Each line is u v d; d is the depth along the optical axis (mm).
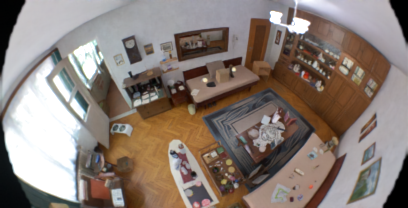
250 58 3803
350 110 1644
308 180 1228
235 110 3023
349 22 648
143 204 1466
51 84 846
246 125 2686
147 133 2590
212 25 2551
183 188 1125
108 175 1313
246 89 3606
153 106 2756
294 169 1421
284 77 3541
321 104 2505
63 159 904
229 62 3480
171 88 2936
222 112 2992
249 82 3167
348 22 687
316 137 1747
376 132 510
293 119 1925
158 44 2299
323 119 2516
